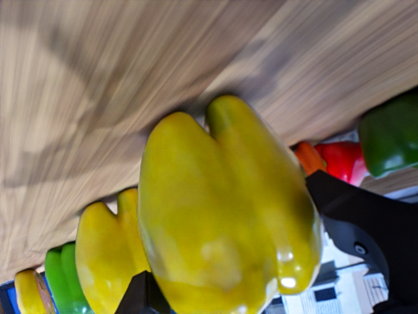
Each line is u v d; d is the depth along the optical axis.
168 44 0.083
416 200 0.671
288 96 0.152
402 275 0.057
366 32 0.102
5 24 0.058
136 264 0.226
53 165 0.148
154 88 0.108
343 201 0.081
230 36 0.083
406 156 0.247
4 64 0.071
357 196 0.076
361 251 0.079
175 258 0.129
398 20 0.104
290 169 0.109
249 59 0.101
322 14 0.079
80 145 0.136
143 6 0.064
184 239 0.123
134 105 0.116
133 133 0.143
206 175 0.117
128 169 0.197
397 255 0.059
